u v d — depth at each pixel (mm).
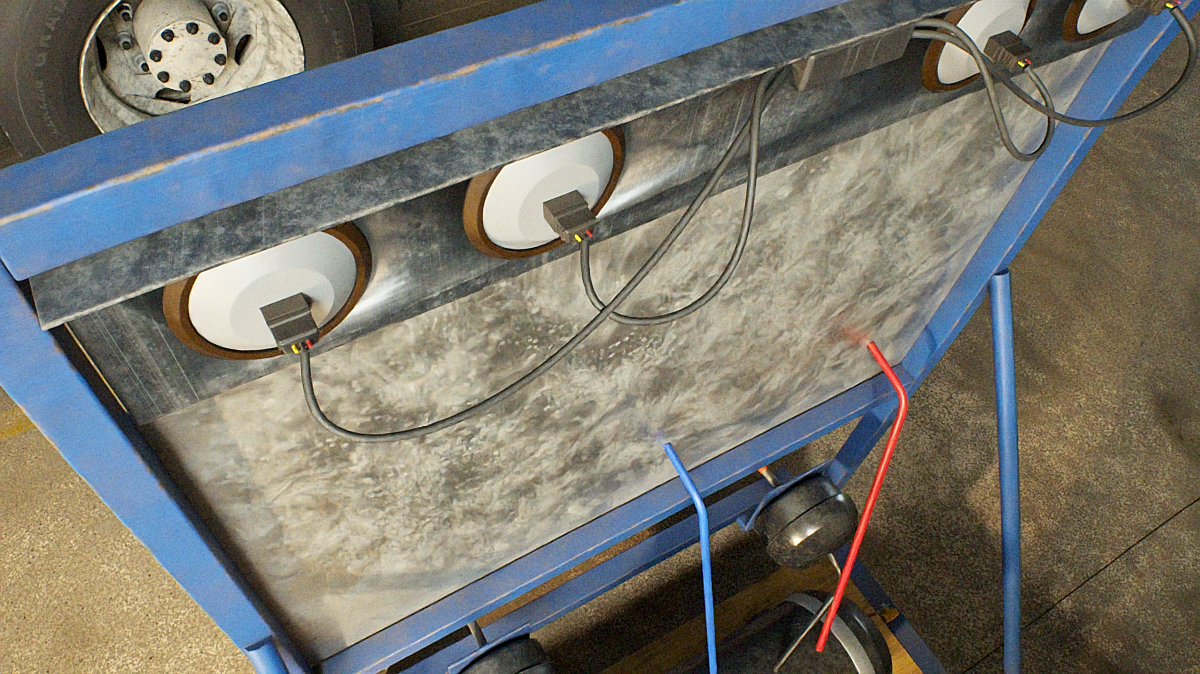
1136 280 2620
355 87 436
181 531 646
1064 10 763
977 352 2434
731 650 1511
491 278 633
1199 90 3204
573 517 1206
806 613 1543
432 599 1166
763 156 695
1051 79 906
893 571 2045
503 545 1147
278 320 500
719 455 1327
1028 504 2157
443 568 1098
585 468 1084
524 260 636
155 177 402
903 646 1761
